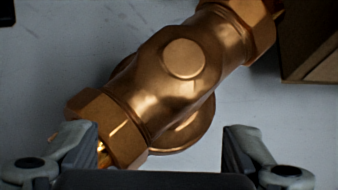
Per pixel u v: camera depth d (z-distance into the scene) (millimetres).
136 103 241
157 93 243
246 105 399
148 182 85
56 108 373
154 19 409
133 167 246
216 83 251
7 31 385
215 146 384
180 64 245
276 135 395
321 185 389
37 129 366
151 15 409
